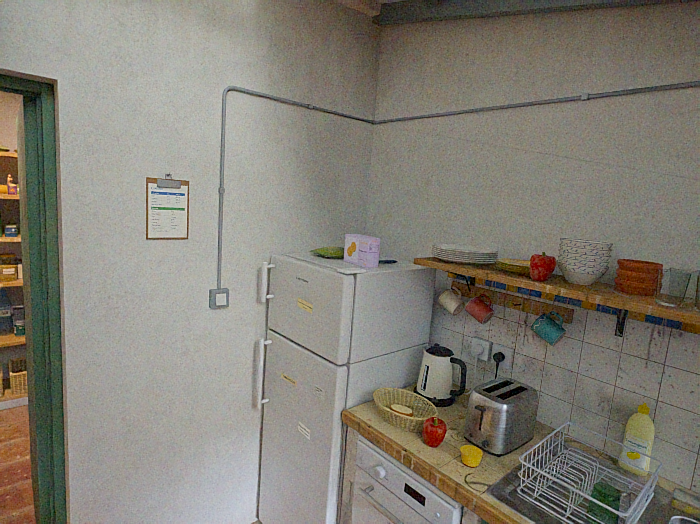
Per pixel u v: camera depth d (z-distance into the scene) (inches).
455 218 76.40
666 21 51.99
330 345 64.84
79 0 53.98
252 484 84.92
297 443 73.10
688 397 51.63
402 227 86.14
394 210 87.62
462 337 75.92
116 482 66.88
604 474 52.66
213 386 75.56
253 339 79.57
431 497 52.11
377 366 69.67
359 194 91.61
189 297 69.96
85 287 59.63
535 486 50.61
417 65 81.46
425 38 79.75
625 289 51.31
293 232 81.71
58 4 52.66
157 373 68.44
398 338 72.18
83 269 59.11
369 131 90.60
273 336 77.73
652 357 54.27
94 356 61.83
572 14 60.08
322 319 66.11
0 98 120.07
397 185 86.69
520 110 66.42
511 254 68.57
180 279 68.47
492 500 47.42
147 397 67.99
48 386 63.07
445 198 77.86
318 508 69.14
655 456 54.48
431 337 81.70
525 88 65.66
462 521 50.51
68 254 57.63
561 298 62.54
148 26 59.62
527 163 65.93
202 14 64.17
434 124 79.02
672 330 52.56
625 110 55.67
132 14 58.10
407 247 85.36
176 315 68.99
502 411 54.79
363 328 65.93
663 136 52.70
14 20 50.19
